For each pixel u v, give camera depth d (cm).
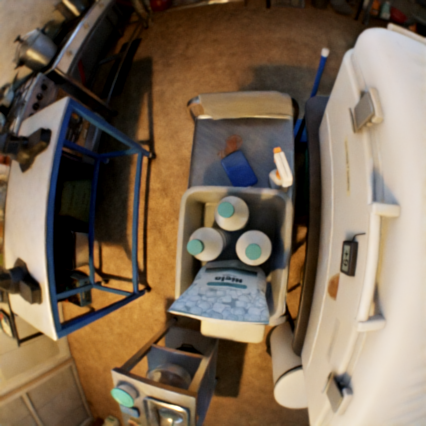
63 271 159.2
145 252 153.1
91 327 160.9
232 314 40.5
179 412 62.0
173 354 98.1
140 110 163.8
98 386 157.8
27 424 65.3
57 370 135.8
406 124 19.6
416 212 19.1
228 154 73.6
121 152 139.9
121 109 168.6
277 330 123.7
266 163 70.8
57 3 69.7
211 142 75.1
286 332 113.5
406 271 19.4
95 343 159.5
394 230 22.6
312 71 136.9
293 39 141.5
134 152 137.8
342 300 36.0
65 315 169.0
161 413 62.3
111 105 172.0
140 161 135.9
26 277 62.9
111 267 158.6
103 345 157.4
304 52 139.0
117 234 159.1
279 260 59.0
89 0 95.6
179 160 152.5
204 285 49.7
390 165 23.6
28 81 82.4
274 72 143.1
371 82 24.8
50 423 93.7
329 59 134.3
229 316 40.1
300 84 138.5
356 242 32.6
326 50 50.9
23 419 65.0
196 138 76.4
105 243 161.1
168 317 146.4
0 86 75.4
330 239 50.4
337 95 40.3
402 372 16.1
